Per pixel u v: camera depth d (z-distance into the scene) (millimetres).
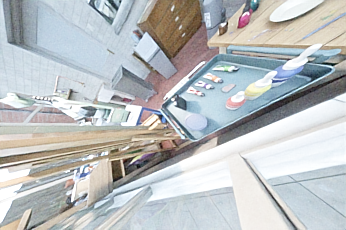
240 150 302
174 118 452
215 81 361
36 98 430
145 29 1437
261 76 281
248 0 284
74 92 1981
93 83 1999
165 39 1471
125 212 336
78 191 665
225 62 368
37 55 1305
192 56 1510
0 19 977
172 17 1267
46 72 1503
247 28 346
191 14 1337
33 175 312
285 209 104
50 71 1514
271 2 315
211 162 344
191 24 1453
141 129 496
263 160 240
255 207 109
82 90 2022
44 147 195
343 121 185
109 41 1524
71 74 1679
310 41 233
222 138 651
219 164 301
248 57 280
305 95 631
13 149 162
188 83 437
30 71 1410
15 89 1511
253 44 322
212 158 350
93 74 1947
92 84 2008
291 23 266
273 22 296
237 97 206
